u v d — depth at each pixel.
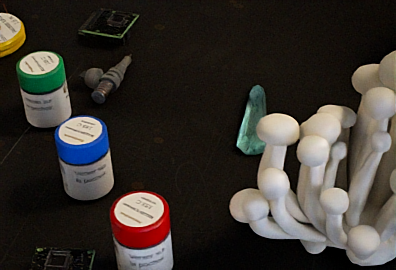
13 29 0.587
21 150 0.506
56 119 0.513
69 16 0.615
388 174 0.408
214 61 0.557
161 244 0.403
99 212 0.461
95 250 0.440
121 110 0.527
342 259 0.421
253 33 0.578
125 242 0.399
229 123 0.508
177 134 0.504
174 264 0.428
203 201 0.460
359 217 0.409
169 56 0.566
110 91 0.533
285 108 0.514
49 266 0.416
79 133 0.448
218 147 0.492
